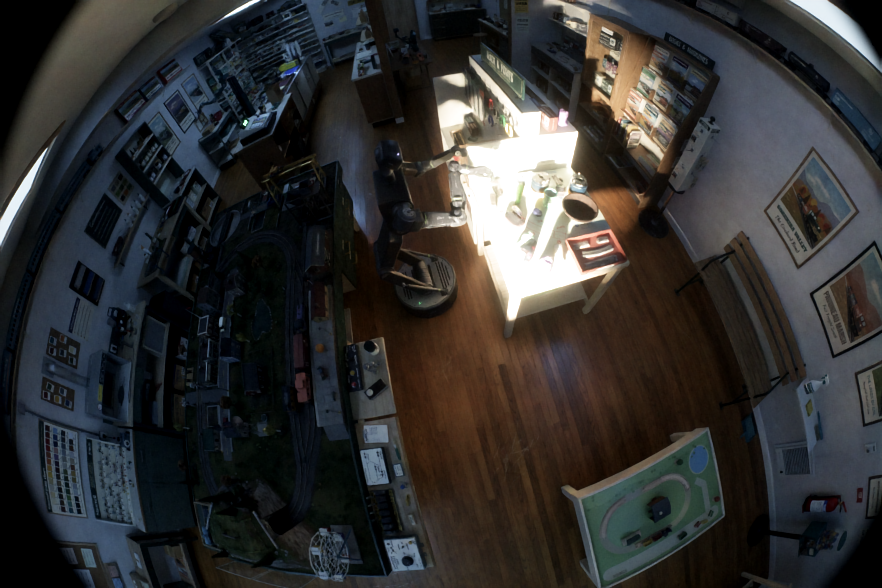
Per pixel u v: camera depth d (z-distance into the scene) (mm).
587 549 1234
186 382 1479
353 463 1257
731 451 1596
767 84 897
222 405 1271
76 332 1064
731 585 833
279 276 1809
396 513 1159
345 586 1439
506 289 2359
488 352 2323
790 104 782
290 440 1315
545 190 1794
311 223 1981
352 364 1528
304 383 1369
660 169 2310
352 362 1534
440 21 5313
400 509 1179
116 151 1614
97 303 1429
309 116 4222
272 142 2796
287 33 4570
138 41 392
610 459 1824
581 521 1326
